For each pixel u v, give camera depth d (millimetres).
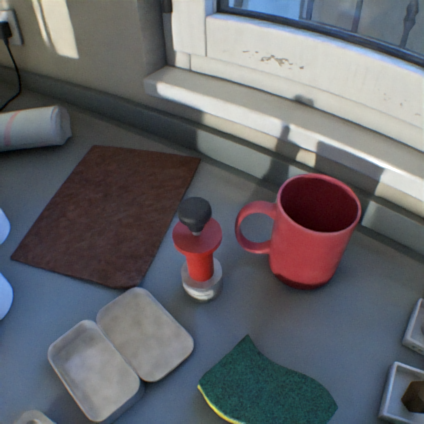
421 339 321
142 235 399
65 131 516
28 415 246
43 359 304
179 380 300
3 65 689
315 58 338
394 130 366
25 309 337
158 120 501
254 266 380
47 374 294
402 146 367
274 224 330
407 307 349
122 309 339
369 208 395
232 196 447
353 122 393
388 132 372
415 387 270
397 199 380
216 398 267
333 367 309
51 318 332
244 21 355
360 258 389
